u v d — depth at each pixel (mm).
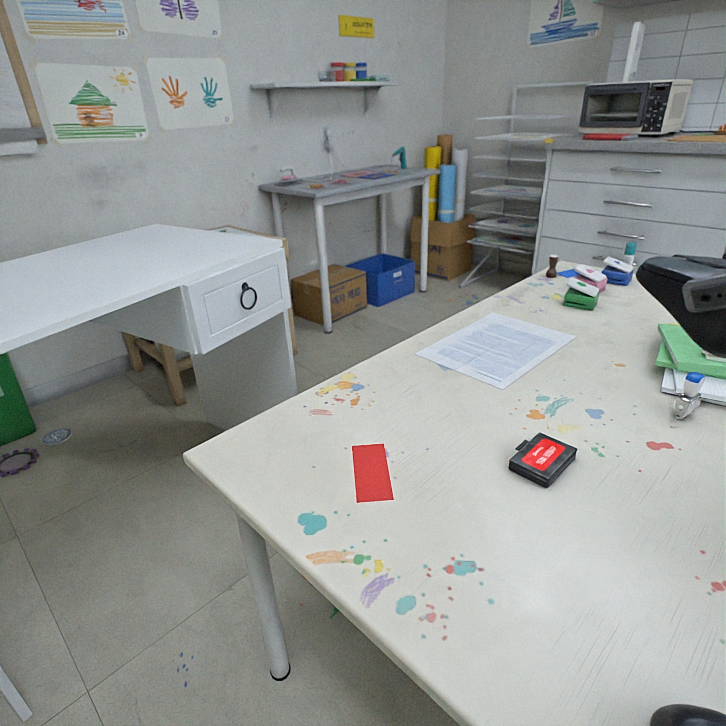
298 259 2767
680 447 715
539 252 2514
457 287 3079
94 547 1349
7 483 1599
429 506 631
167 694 1002
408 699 976
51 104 1748
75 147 1841
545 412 807
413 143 3131
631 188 2107
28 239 1828
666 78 2318
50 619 1162
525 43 2715
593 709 417
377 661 1045
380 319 2677
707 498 625
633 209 2131
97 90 1832
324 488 668
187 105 2077
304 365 2240
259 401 1622
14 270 1136
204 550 1325
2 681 907
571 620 488
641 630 476
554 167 2305
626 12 2344
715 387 816
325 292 2431
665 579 524
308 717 955
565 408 815
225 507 1465
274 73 2311
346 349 2368
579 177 2242
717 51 2156
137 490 1545
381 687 998
